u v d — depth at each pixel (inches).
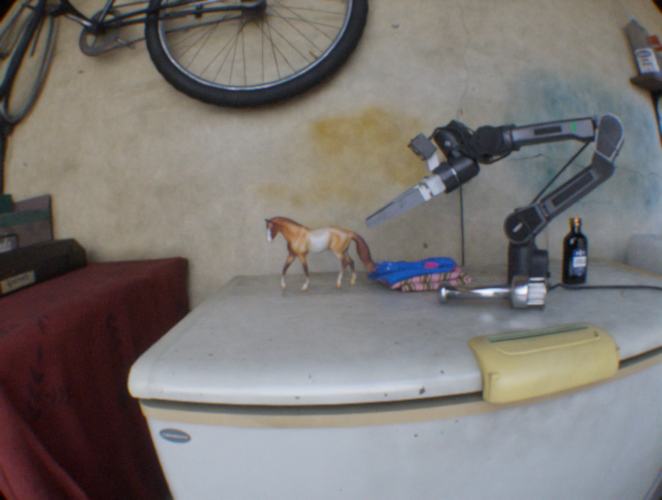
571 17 42.21
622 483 19.78
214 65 44.19
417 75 44.35
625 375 18.10
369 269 34.62
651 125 44.18
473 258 47.30
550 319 22.58
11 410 12.50
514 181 45.98
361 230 46.91
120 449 24.89
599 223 46.56
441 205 46.47
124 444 25.70
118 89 44.39
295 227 33.72
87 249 47.33
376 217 32.56
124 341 28.89
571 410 18.45
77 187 46.17
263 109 45.03
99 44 43.24
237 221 46.82
